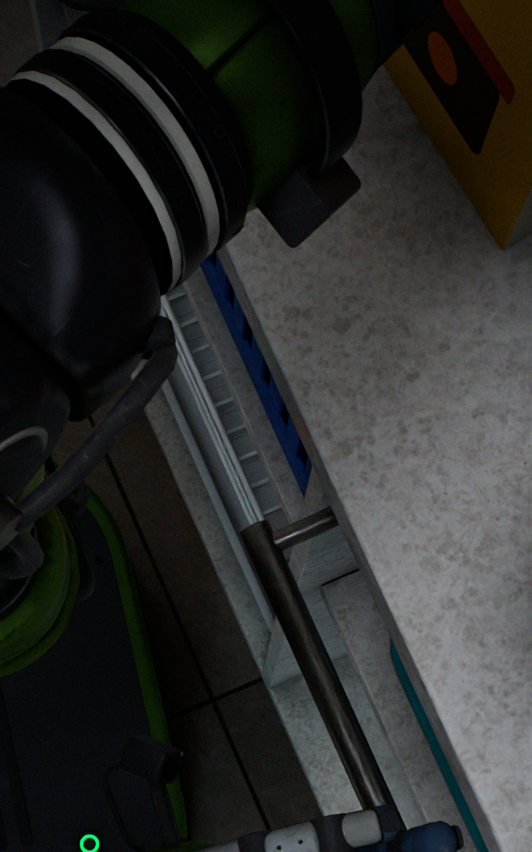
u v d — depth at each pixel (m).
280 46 0.358
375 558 0.701
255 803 1.585
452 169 0.728
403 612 0.697
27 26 1.721
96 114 0.339
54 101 0.345
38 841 1.319
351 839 0.648
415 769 1.089
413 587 0.699
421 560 0.701
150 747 0.735
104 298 0.336
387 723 1.094
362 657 1.101
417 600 0.698
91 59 0.346
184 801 1.417
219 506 1.512
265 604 1.496
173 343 0.361
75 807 1.324
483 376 0.716
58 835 1.320
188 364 1.468
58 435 0.363
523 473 0.708
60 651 1.346
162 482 1.640
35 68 0.349
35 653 0.584
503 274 0.724
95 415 1.651
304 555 1.006
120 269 0.337
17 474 0.347
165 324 0.359
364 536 0.703
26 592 0.537
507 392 0.714
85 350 0.339
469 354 0.717
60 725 1.336
